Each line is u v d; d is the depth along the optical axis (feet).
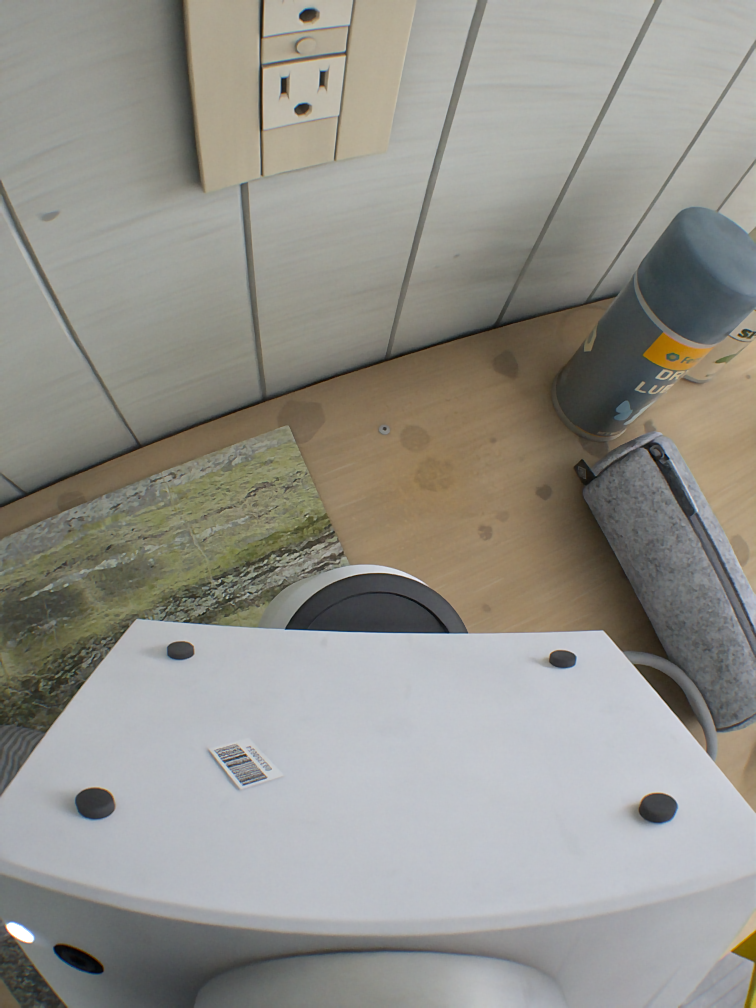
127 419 1.018
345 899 0.195
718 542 0.990
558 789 0.269
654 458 1.021
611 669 0.398
